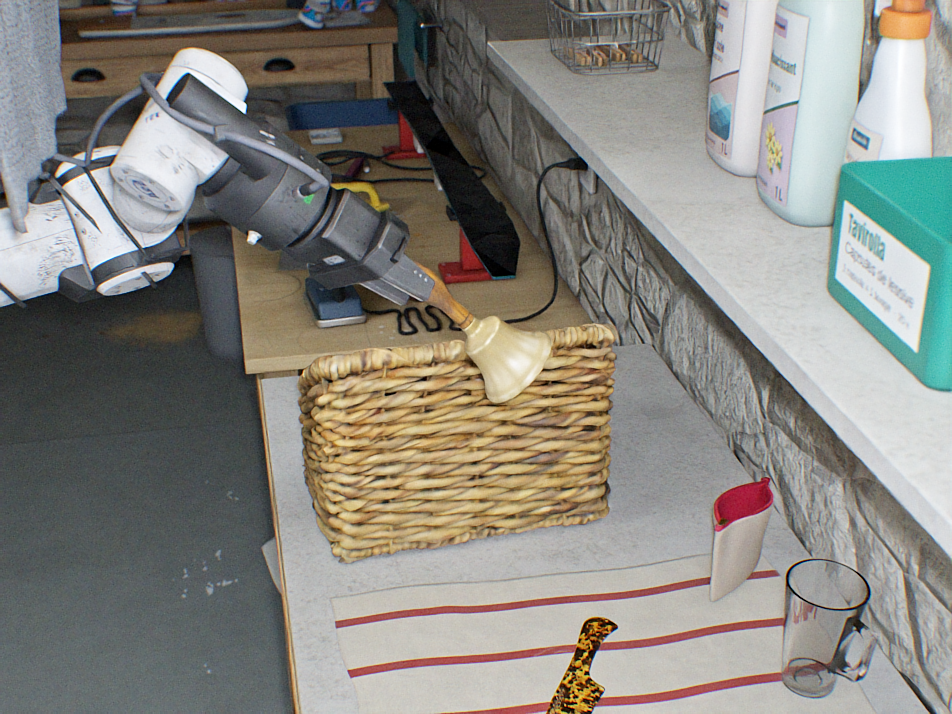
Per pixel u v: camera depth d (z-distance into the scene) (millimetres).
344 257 1119
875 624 1383
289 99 4928
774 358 921
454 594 1458
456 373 1445
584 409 1505
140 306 4475
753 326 954
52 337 4253
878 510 1353
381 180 3093
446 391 1455
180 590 2999
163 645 2819
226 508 3313
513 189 2937
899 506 1308
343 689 1318
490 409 1478
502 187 3052
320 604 1446
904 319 863
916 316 846
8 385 3944
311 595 1461
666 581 1478
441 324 2364
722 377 1761
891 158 971
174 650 2803
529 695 1306
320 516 1531
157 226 1229
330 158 3278
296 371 2297
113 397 3868
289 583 1482
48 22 1259
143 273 1258
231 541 3178
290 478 1689
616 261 2199
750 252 1069
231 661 2769
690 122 1419
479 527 1544
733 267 1040
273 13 4326
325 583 1481
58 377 3990
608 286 2260
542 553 1531
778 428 1590
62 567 3084
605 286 2278
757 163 1232
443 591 1463
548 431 1508
